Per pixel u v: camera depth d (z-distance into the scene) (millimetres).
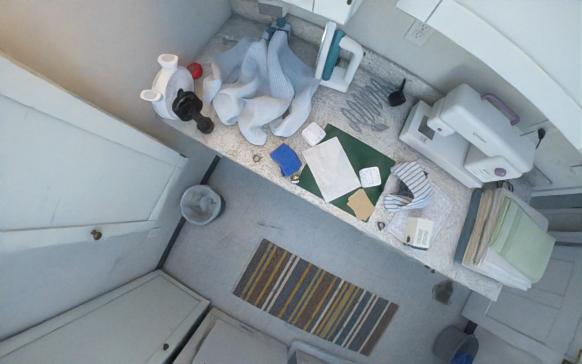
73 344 582
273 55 702
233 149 768
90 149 437
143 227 827
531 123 536
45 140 316
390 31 598
